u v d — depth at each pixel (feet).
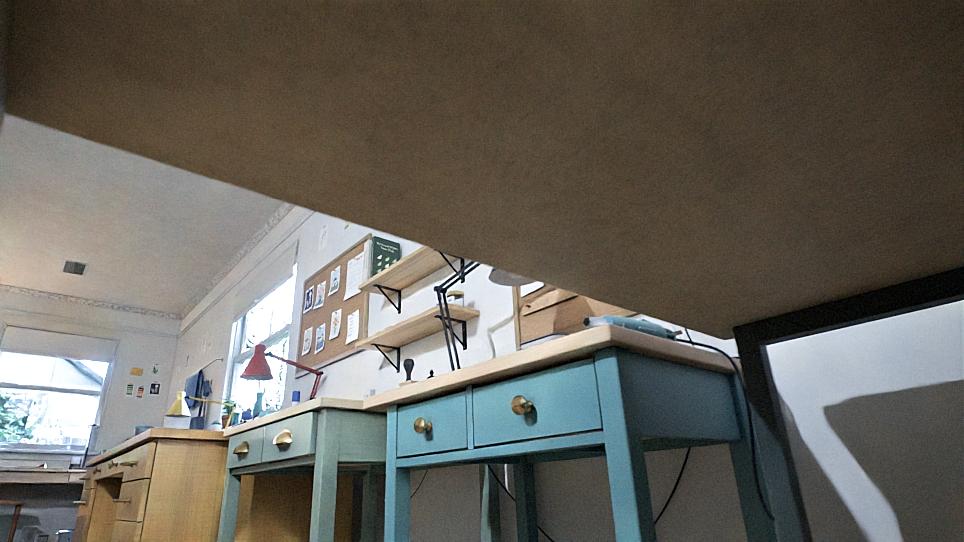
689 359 3.089
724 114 1.183
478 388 3.419
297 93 1.069
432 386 3.629
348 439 4.288
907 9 0.923
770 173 1.419
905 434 2.936
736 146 1.299
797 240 1.825
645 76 1.065
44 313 16.625
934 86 1.114
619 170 1.379
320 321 9.460
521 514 4.650
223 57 0.972
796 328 2.565
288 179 1.355
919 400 2.923
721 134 1.252
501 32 0.949
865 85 1.107
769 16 0.933
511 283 4.881
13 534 13.287
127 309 18.193
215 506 5.766
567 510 4.579
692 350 3.133
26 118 1.092
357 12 0.896
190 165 1.279
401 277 7.160
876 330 3.161
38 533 14.842
